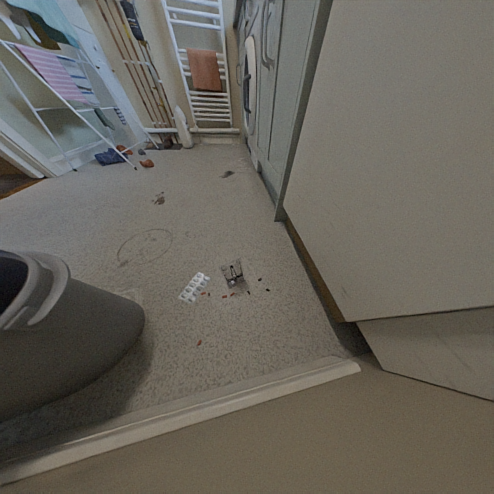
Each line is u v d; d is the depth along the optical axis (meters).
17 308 0.147
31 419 0.245
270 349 0.329
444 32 0.114
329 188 0.274
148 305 0.385
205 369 0.300
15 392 0.164
